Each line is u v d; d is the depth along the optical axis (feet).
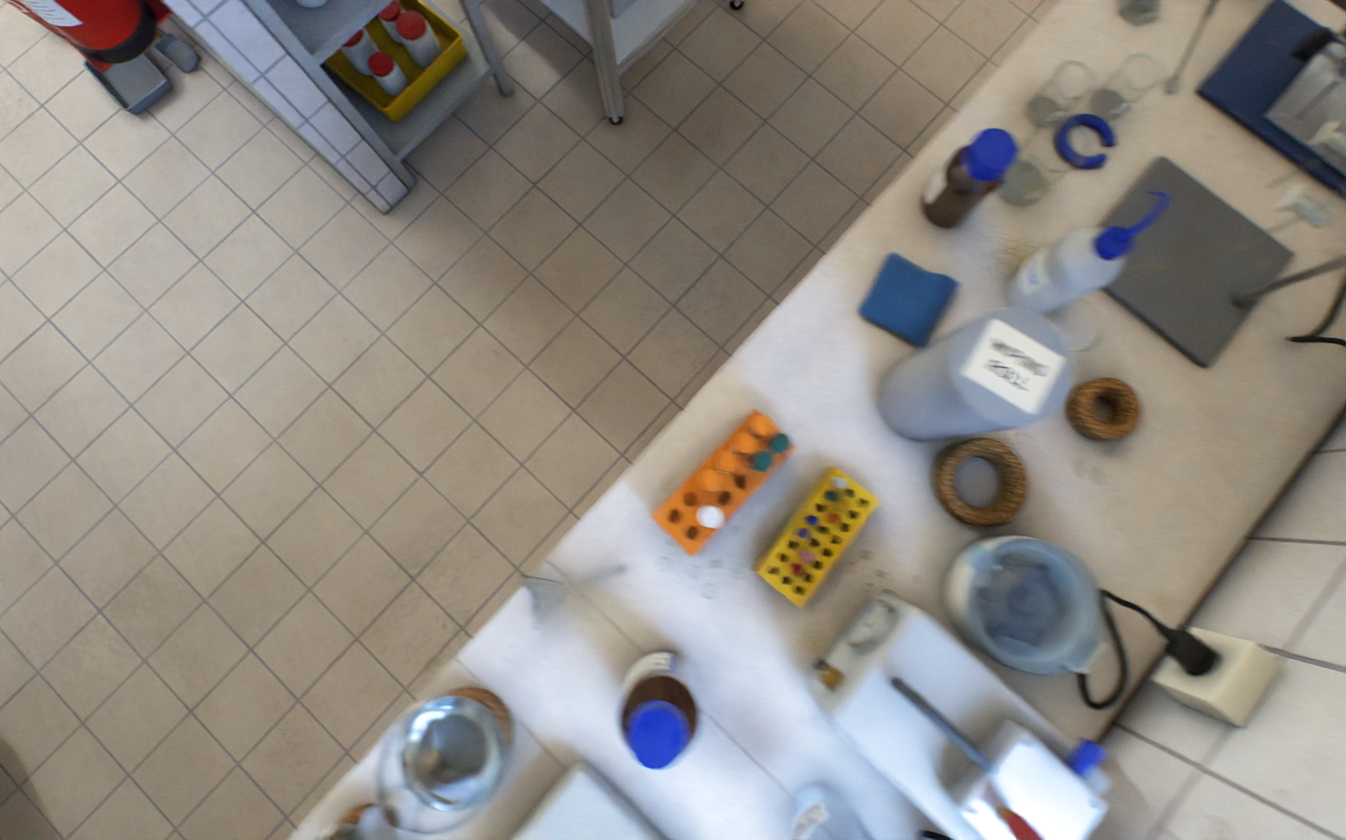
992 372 1.878
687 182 5.956
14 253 5.859
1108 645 2.442
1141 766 2.196
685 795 2.357
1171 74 2.854
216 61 6.184
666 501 2.339
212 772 5.104
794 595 2.389
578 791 2.210
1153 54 2.871
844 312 2.671
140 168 5.999
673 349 5.683
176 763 5.116
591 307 5.751
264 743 5.139
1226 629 2.323
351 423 5.579
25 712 5.185
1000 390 1.870
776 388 2.617
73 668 5.241
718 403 2.607
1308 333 2.649
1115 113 2.759
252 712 5.178
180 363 5.677
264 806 5.058
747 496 2.342
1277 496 2.593
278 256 5.846
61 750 5.135
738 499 2.340
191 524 5.437
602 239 5.863
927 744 1.974
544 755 2.382
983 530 2.517
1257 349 2.638
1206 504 2.531
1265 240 2.677
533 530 5.418
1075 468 2.557
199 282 5.806
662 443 2.580
